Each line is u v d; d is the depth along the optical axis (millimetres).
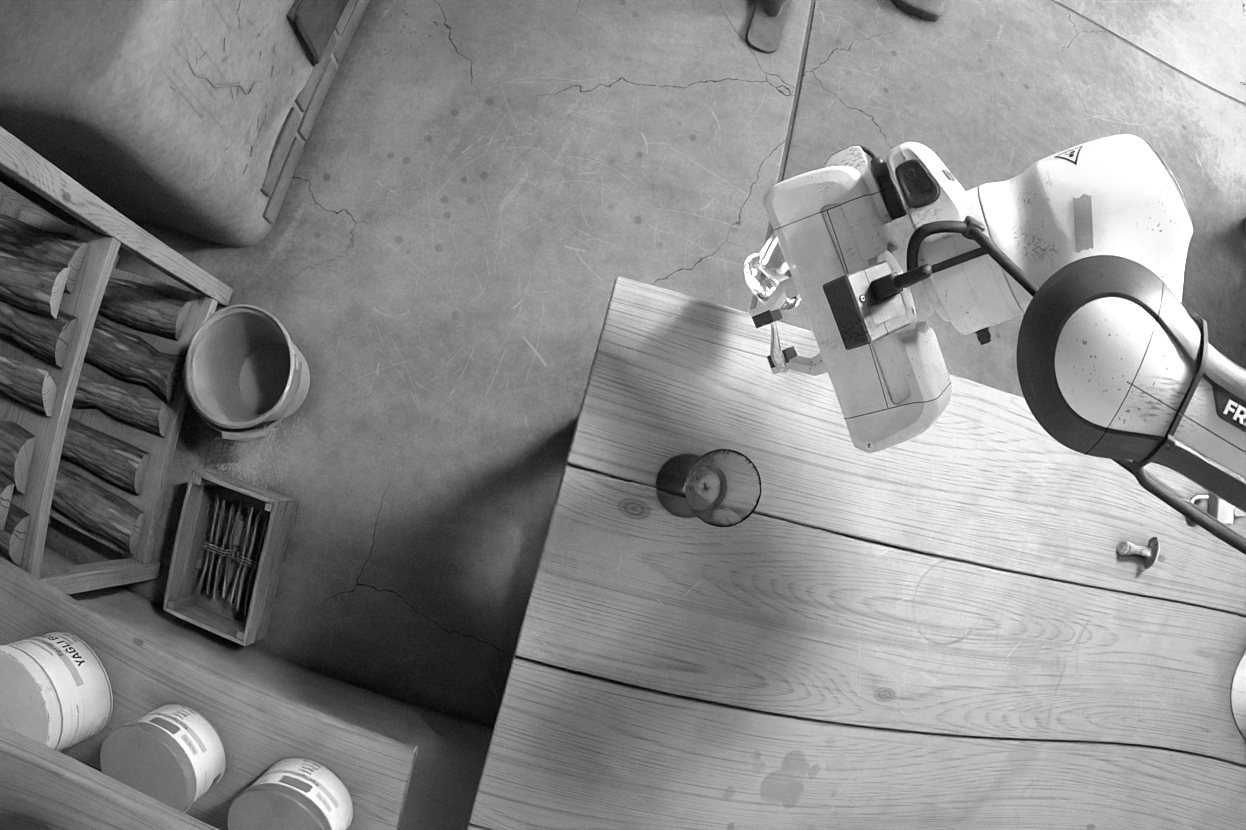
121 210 1479
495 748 627
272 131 1409
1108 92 1759
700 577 661
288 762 653
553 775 625
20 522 926
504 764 624
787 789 633
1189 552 690
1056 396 322
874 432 508
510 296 1561
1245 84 1821
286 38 1322
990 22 1759
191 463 1466
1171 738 653
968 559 677
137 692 671
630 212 1604
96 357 1376
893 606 666
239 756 669
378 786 676
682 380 689
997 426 699
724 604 659
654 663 647
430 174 1593
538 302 1562
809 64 1690
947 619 666
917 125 1684
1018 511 687
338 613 1439
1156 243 357
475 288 1560
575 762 628
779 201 518
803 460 683
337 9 1455
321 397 1506
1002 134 1699
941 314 462
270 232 1554
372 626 1439
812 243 510
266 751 673
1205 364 272
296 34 1348
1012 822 632
